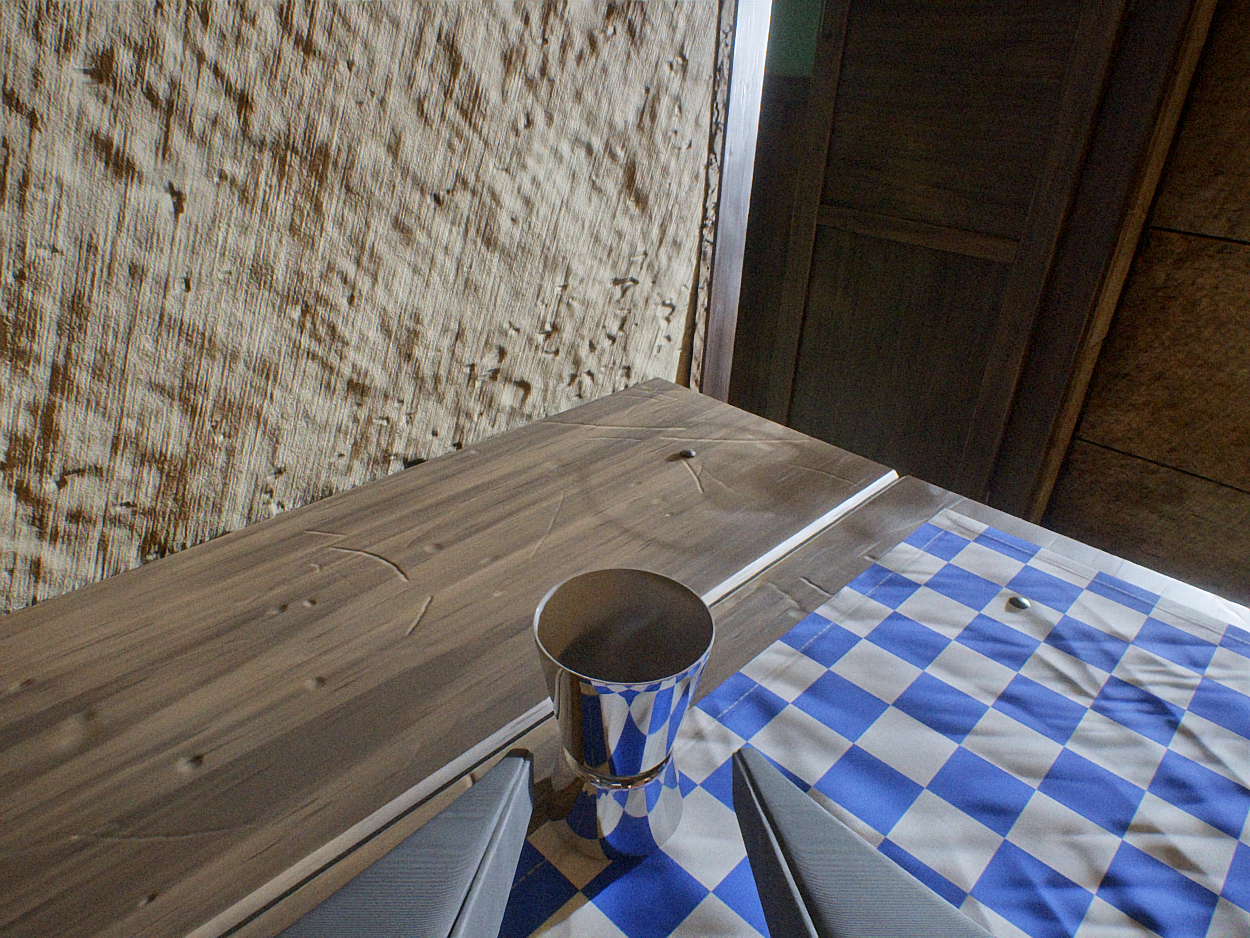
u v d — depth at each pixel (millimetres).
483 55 374
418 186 373
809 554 345
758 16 503
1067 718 266
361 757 241
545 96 406
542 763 242
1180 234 1350
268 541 337
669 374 571
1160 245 1372
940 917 99
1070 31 1201
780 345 1719
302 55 317
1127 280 1463
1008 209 1339
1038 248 1318
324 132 334
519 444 423
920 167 1413
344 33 325
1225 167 1279
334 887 205
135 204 295
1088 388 1566
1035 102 1262
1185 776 247
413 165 368
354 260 363
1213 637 306
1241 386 1356
